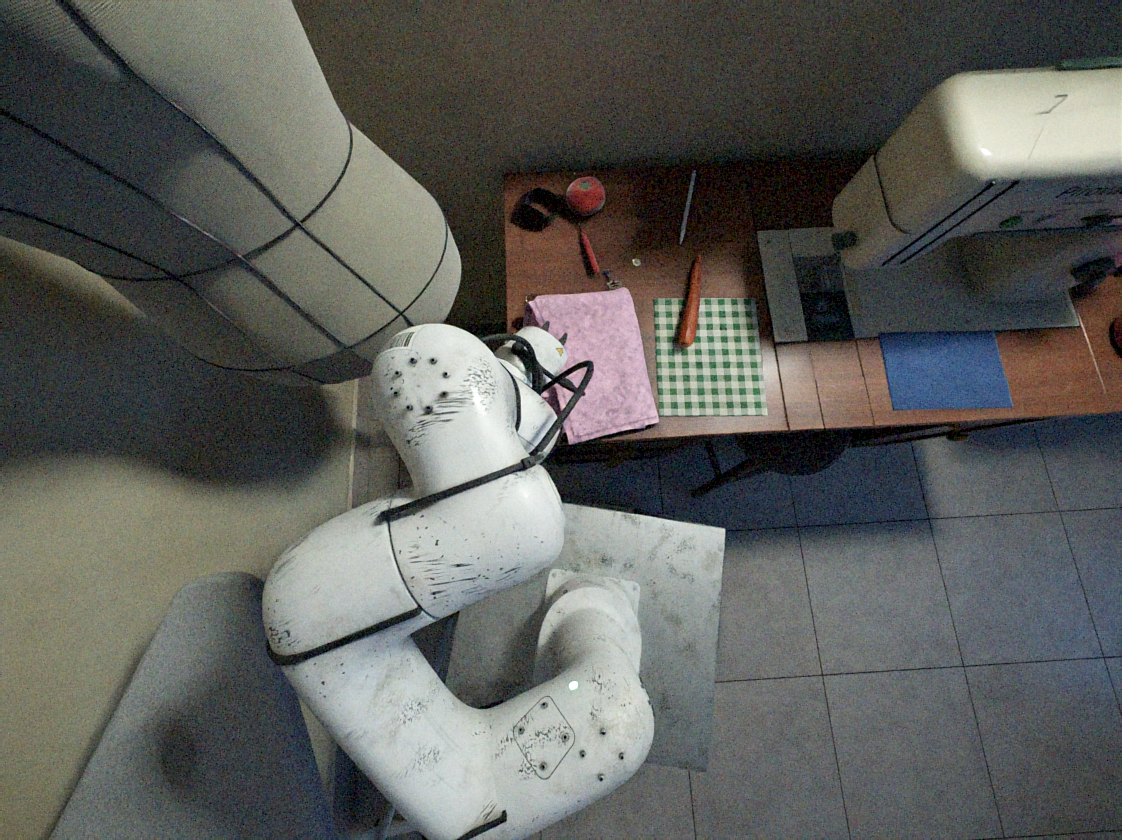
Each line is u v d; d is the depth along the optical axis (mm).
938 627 1253
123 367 627
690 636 542
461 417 206
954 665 1230
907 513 1325
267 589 205
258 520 875
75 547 555
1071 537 1311
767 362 633
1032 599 1271
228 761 432
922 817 1148
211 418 775
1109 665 1233
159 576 663
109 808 423
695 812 1148
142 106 208
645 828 1140
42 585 519
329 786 1065
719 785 1162
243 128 262
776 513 1323
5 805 477
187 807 423
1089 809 1154
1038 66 604
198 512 738
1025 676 1225
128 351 635
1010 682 1221
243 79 244
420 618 209
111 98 196
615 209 691
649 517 575
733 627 1250
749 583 1277
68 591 545
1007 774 1171
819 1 505
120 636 603
